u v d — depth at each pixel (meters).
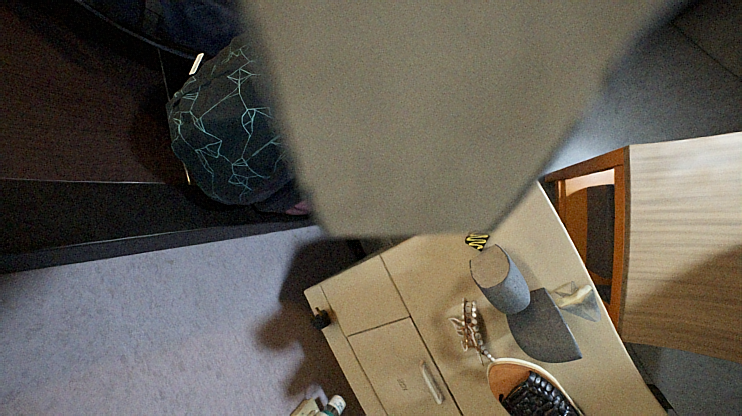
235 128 0.273
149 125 0.379
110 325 0.265
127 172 0.316
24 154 0.238
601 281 0.555
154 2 0.299
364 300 0.418
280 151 0.299
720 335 0.278
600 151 0.646
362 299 0.419
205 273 0.423
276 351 0.466
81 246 0.233
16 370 0.208
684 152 0.281
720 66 0.521
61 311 0.238
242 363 0.394
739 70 0.512
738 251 0.267
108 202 0.272
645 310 0.309
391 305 0.395
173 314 0.339
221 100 0.266
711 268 0.276
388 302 0.397
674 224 0.289
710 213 0.274
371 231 0.056
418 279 0.372
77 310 0.247
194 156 0.303
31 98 0.265
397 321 0.395
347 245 0.961
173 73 0.480
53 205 0.228
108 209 0.269
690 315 0.287
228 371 0.365
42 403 0.209
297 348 0.514
